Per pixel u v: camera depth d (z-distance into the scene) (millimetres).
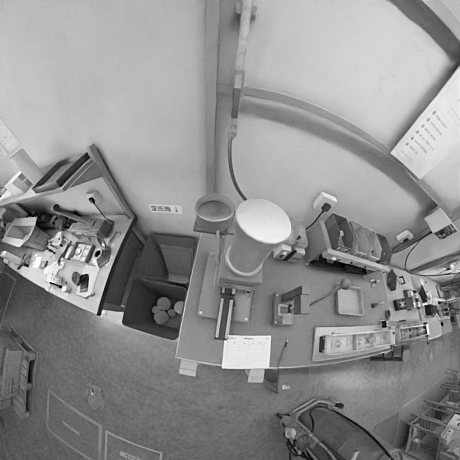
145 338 1219
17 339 882
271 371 1115
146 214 855
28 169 295
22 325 1043
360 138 225
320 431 530
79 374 965
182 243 1095
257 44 108
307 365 488
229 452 738
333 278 661
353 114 177
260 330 562
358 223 547
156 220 907
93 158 411
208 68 164
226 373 1117
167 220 895
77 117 254
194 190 639
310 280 655
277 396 1000
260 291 631
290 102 210
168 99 262
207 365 1146
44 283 639
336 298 598
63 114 223
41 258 713
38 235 667
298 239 567
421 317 512
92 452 558
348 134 235
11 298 1169
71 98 184
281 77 169
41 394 726
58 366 947
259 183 540
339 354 470
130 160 483
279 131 318
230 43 115
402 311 572
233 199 658
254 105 261
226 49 129
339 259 509
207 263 645
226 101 264
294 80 166
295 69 140
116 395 940
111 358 1100
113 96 225
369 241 472
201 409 958
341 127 228
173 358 1160
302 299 437
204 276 622
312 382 1030
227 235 350
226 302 543
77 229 746
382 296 611
